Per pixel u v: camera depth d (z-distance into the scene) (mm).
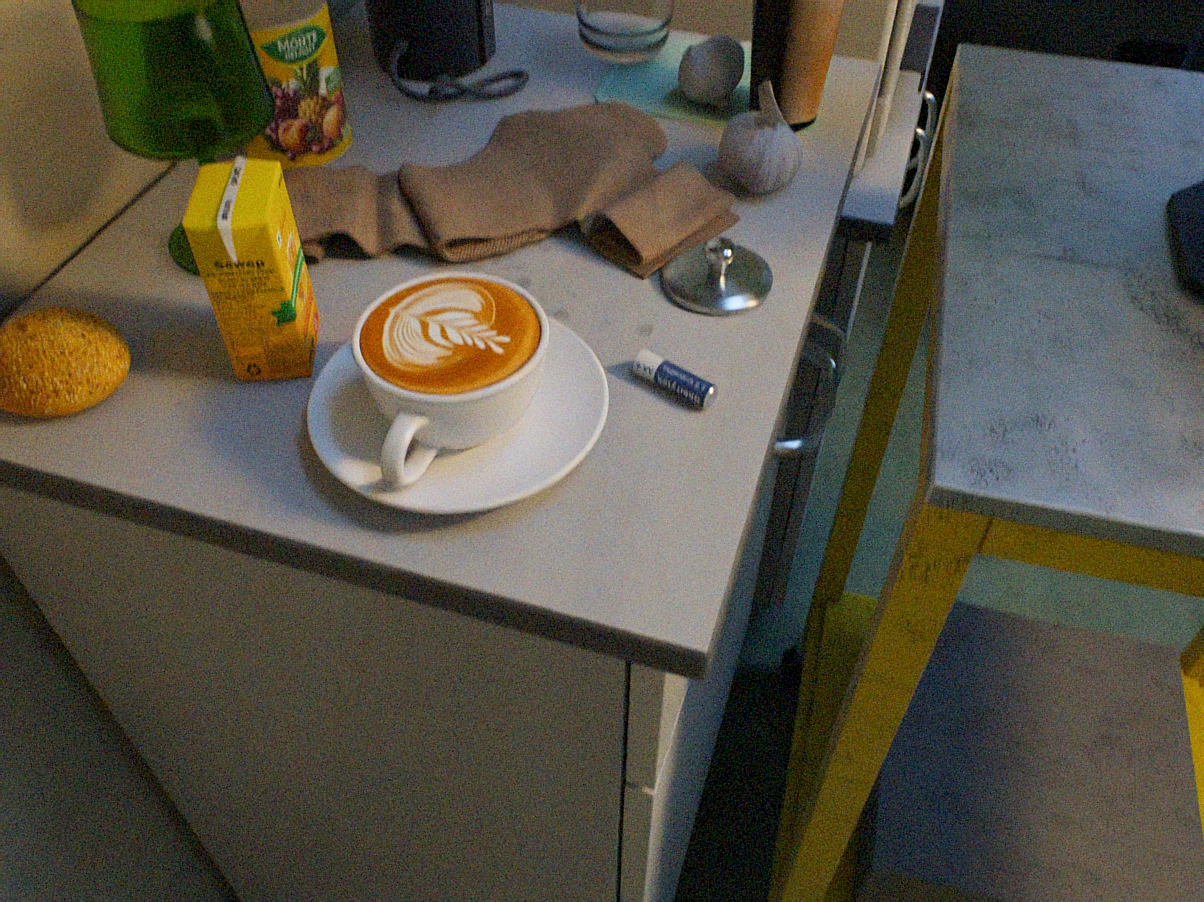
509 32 858
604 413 528
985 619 1160
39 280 640
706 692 842
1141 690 1101
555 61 825
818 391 1133
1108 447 512
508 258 648
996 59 787
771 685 1465
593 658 496
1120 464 504
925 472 523
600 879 698
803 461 1217
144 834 899
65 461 529
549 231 662
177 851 959
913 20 1084
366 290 625
